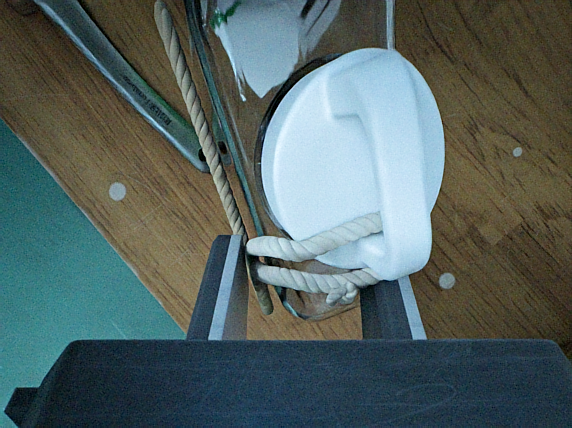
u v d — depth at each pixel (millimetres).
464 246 318
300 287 109
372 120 72
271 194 104
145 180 337
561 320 315
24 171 1175
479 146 315
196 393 72
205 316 100
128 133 337
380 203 81
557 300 314
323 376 74
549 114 310
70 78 339
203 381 73
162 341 79
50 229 1176
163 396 72
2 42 342
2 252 1190
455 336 322
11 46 341
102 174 340
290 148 93
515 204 314
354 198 102
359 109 75
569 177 310
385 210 81
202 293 107
